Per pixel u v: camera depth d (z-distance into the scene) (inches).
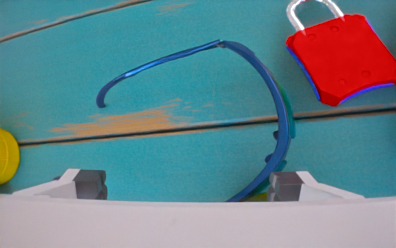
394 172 8.14
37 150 11.74
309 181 5.68
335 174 8.62
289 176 5.92
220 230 3.57
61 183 5.35
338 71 8.19
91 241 3.27
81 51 11.79
